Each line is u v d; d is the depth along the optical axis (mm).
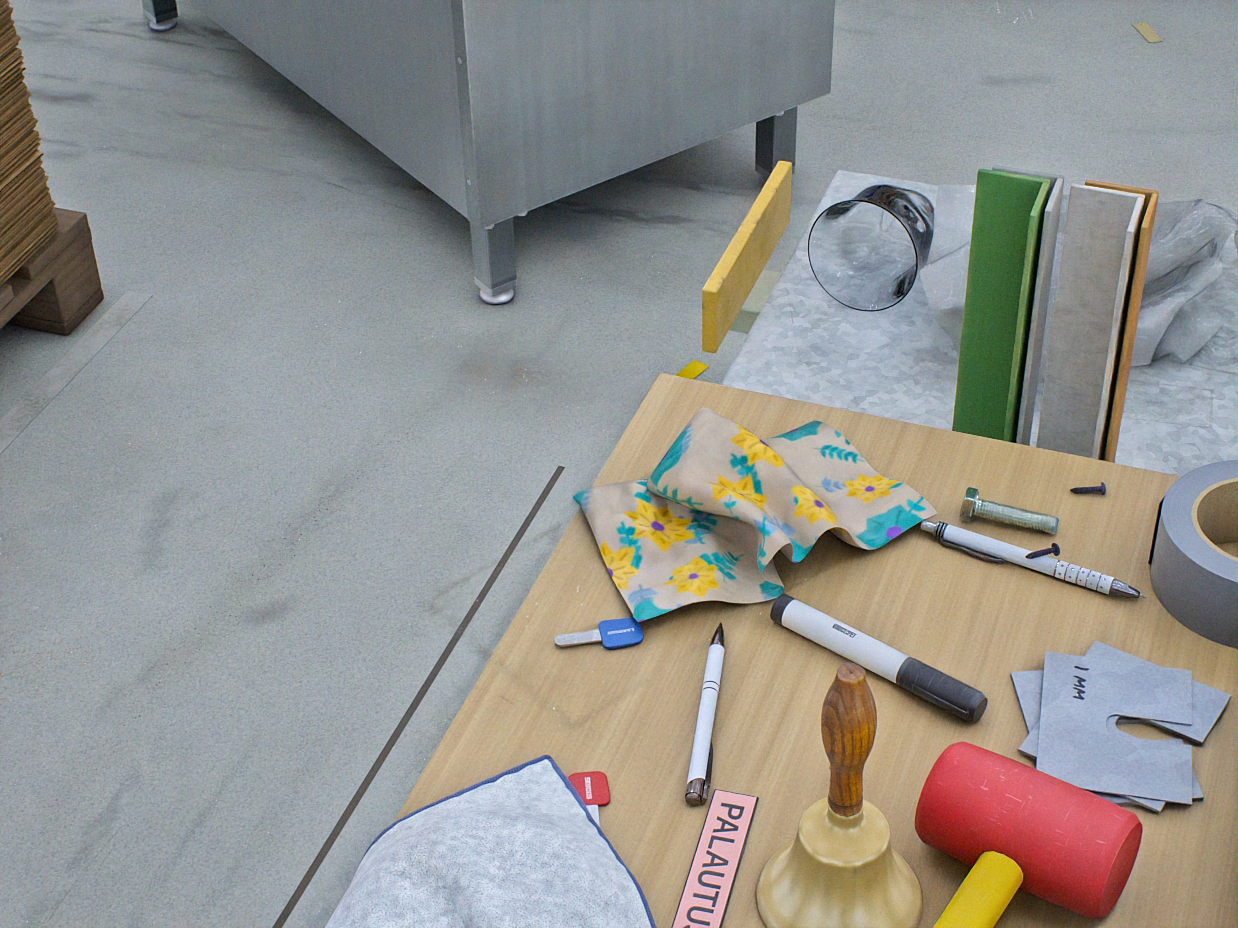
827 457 1292
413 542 2473
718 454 1238
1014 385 1314
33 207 2710
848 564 1222
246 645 2339
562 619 1191
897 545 1235
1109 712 1114
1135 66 3370
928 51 3429
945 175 3113
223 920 2030
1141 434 1443
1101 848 978
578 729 1121
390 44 2749
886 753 1102
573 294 2884
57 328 2827
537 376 2733
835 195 1704
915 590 1203
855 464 1291
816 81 2982
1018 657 1157
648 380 2720
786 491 1211
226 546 2475
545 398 2694
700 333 2802
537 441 2622
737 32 2838
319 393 2715
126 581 2430
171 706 2265
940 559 1224
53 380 2751
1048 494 1269
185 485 2569
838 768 953
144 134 3271
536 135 2714
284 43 3043
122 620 2377
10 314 2687
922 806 1020
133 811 2145
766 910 1012
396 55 2746
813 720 1122
